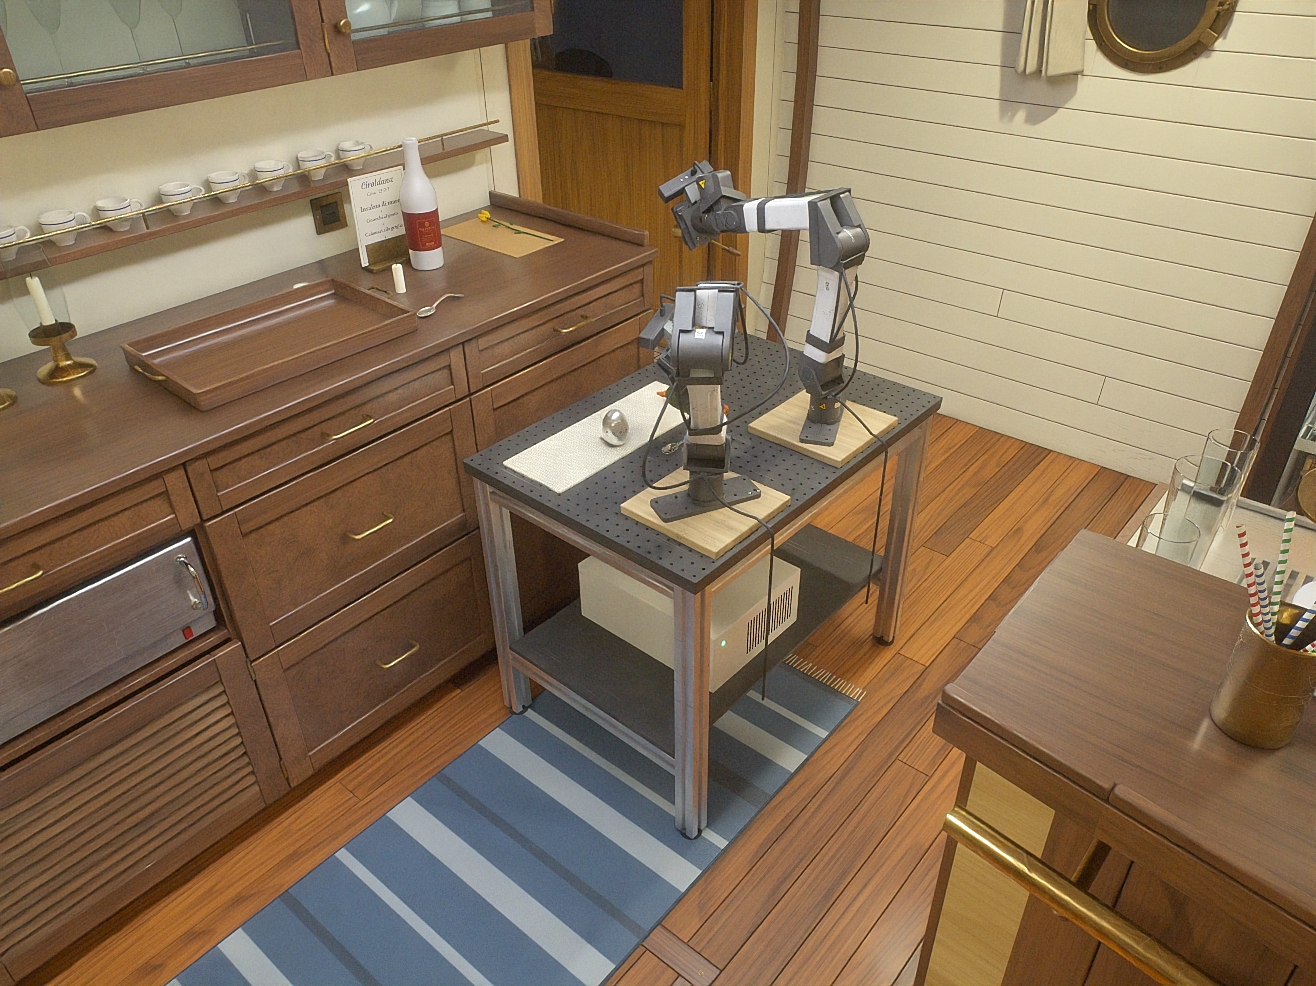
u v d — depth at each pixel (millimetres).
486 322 2023
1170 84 2744
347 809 2133
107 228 1930
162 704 1762
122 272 2004
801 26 3324
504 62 2559
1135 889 1035
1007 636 963
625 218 3862
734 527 1736
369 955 1846
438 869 1997
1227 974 991
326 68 1887
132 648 1691
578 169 3891
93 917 1810
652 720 2015
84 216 1868
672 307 1880
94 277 1966
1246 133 2678
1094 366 3162
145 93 1660
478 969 1819
